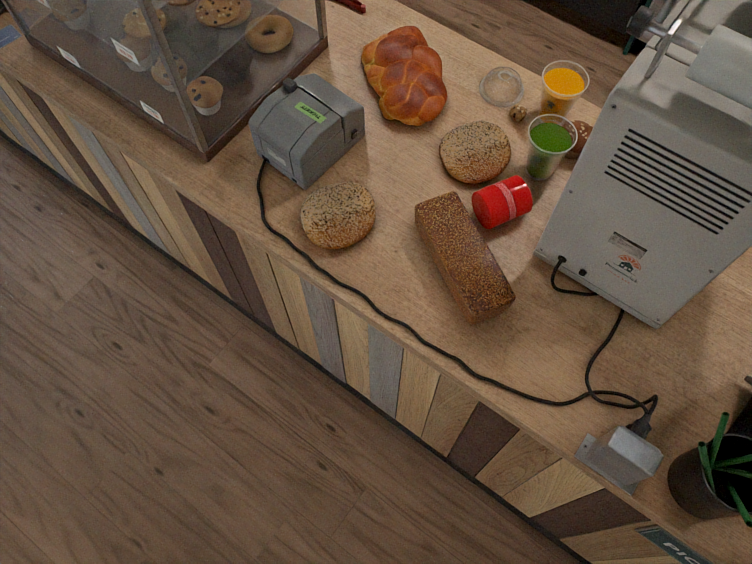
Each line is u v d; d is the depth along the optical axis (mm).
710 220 890
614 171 933
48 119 1778
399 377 1534
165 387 2084
